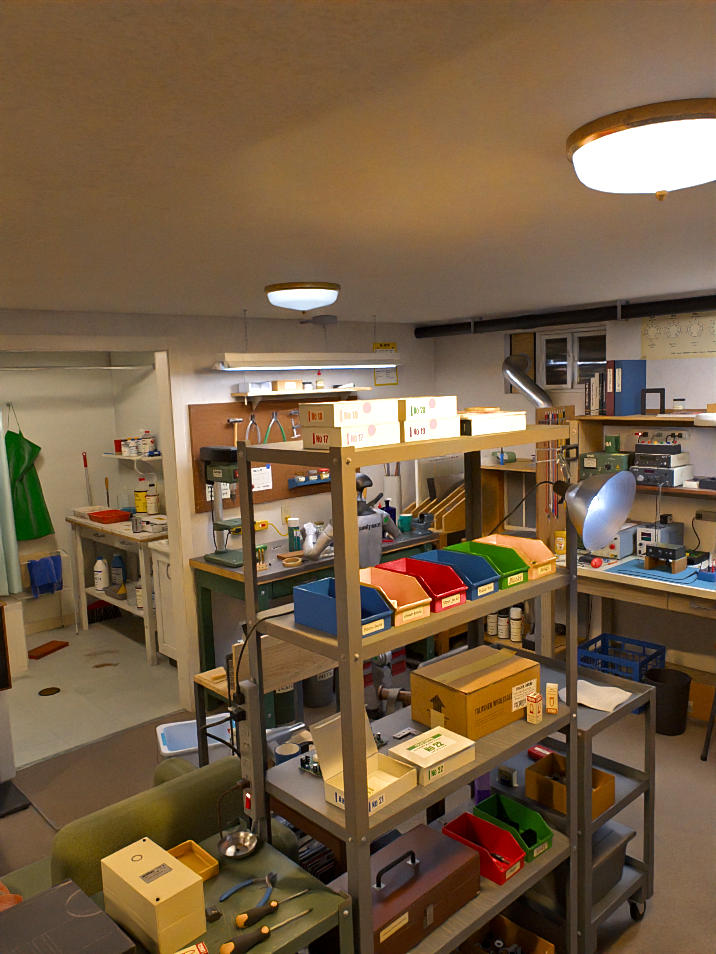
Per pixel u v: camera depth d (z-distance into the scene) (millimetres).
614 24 834
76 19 328
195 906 1408
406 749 1749
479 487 2190
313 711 4125
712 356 3908
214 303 3468
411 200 1618
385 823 1553
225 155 529
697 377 3979
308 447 1537
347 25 343
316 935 1444
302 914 1458
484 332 4960
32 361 5506
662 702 3680
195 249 2098
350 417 1494
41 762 3667
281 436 4424
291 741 2804
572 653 1996
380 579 1757
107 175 567
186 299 3272
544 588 1888
